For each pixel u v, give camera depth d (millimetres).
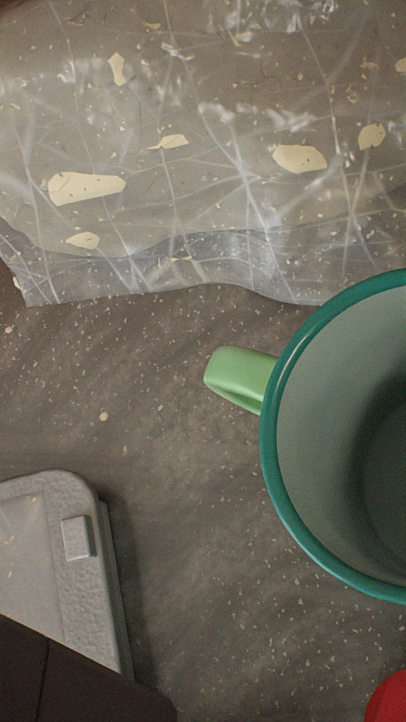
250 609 380
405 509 367
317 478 315
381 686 343
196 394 406
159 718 65
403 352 329
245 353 307
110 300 428
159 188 384
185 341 413
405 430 374
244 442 396
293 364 283
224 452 397
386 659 361
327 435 328
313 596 374
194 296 416
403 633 361
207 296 415
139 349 419
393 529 367
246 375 303
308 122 362
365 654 364
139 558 398
